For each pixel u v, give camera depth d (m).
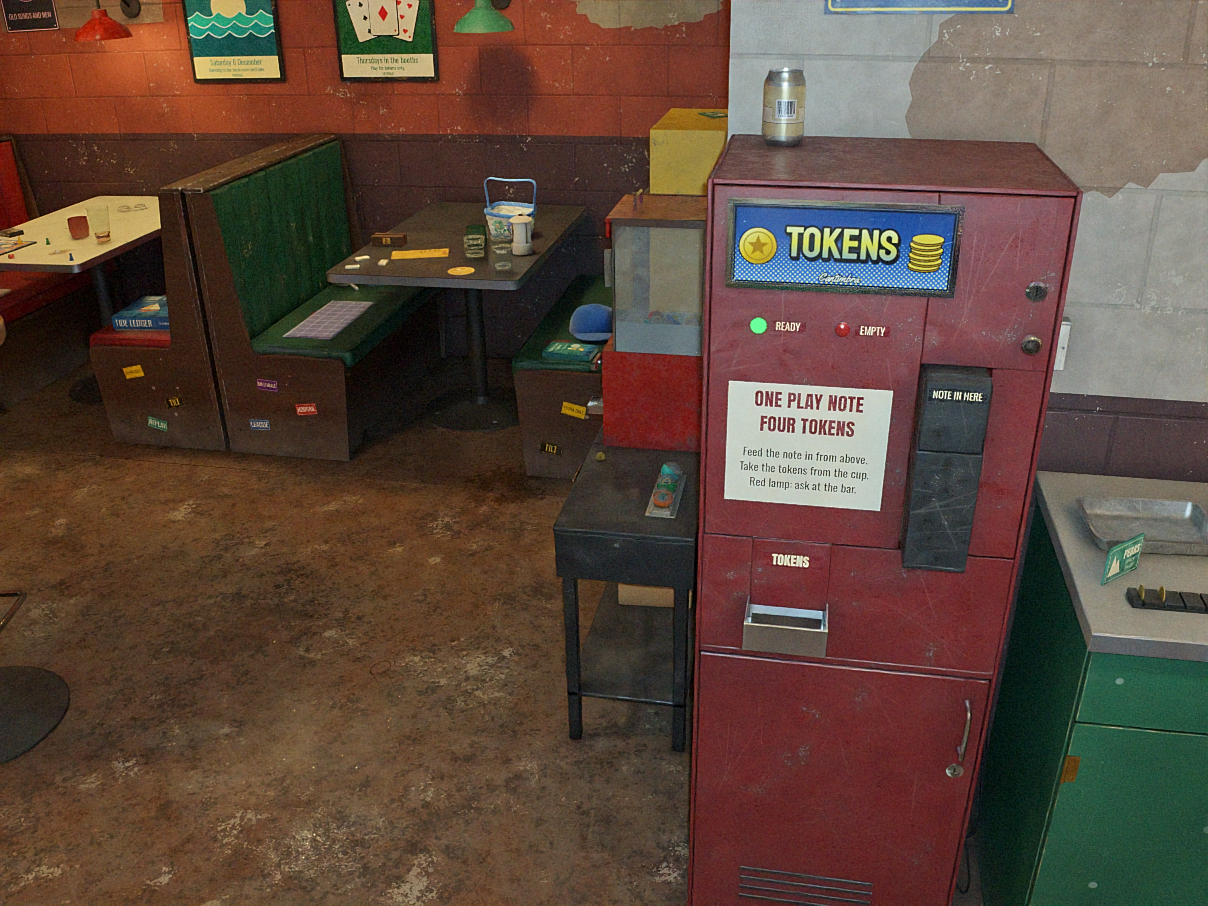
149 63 4.754
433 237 4.171
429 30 4.430
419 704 2.758
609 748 2.596
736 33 1.749
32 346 4.738
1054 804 1.665
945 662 1.716
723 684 1.821
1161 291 1.787
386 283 3.711
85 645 3.004
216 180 3.806
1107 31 1.633
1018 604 2.059
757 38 1.746
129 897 2.186
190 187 3.705
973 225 1.410
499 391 4.621
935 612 1.680
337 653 2.962
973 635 1.684
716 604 1.756
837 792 1.875
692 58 4.285
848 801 1.879
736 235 1.478
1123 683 1.542
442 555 3.432
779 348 1.541
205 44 4.648
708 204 1.473
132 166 4.996
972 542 1.612
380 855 2.293
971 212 1.404
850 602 1.703
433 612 3.140
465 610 3.147
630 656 2.684
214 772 2.531
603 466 2.617
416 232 4.250
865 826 1.897
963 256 1.431
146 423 4.188
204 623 3.100
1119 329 1.830
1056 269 1.413
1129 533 1.732
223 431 4.137
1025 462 1.539
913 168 1.505
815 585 1.702
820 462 1.605
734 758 1.888
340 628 3.071
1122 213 1.746
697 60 4.285
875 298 1.480
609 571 2.370
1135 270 1.781
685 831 2.346
